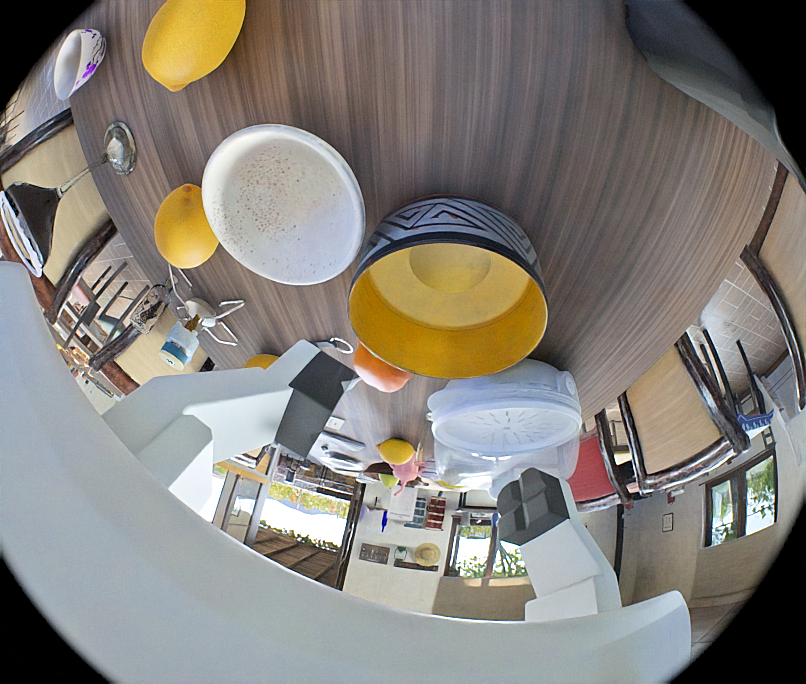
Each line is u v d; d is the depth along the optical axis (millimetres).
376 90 139
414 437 691
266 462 1483
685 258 160
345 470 1477
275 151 156
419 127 158
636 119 97
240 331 426
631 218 161
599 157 135
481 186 185
